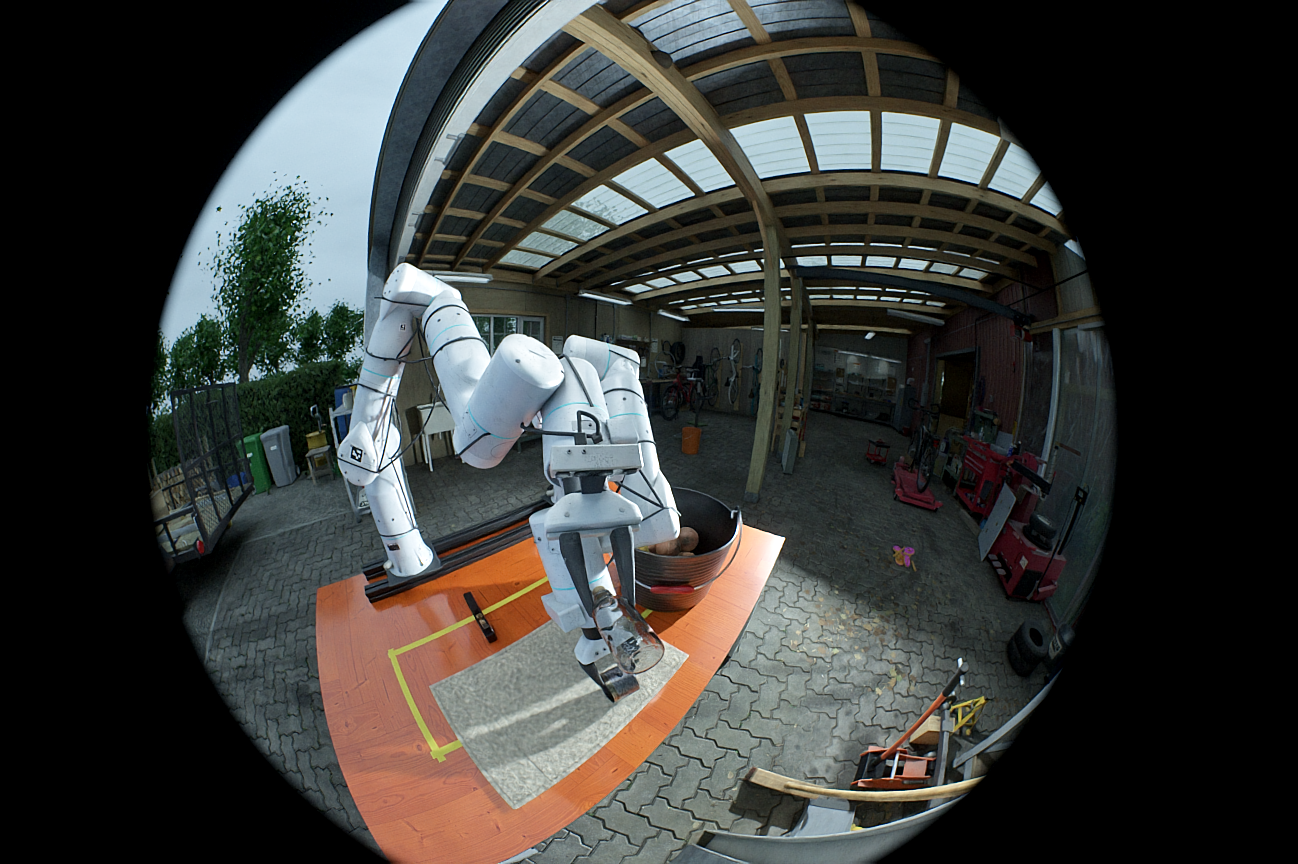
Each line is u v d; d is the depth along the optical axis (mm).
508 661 433
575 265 4061
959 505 2005
